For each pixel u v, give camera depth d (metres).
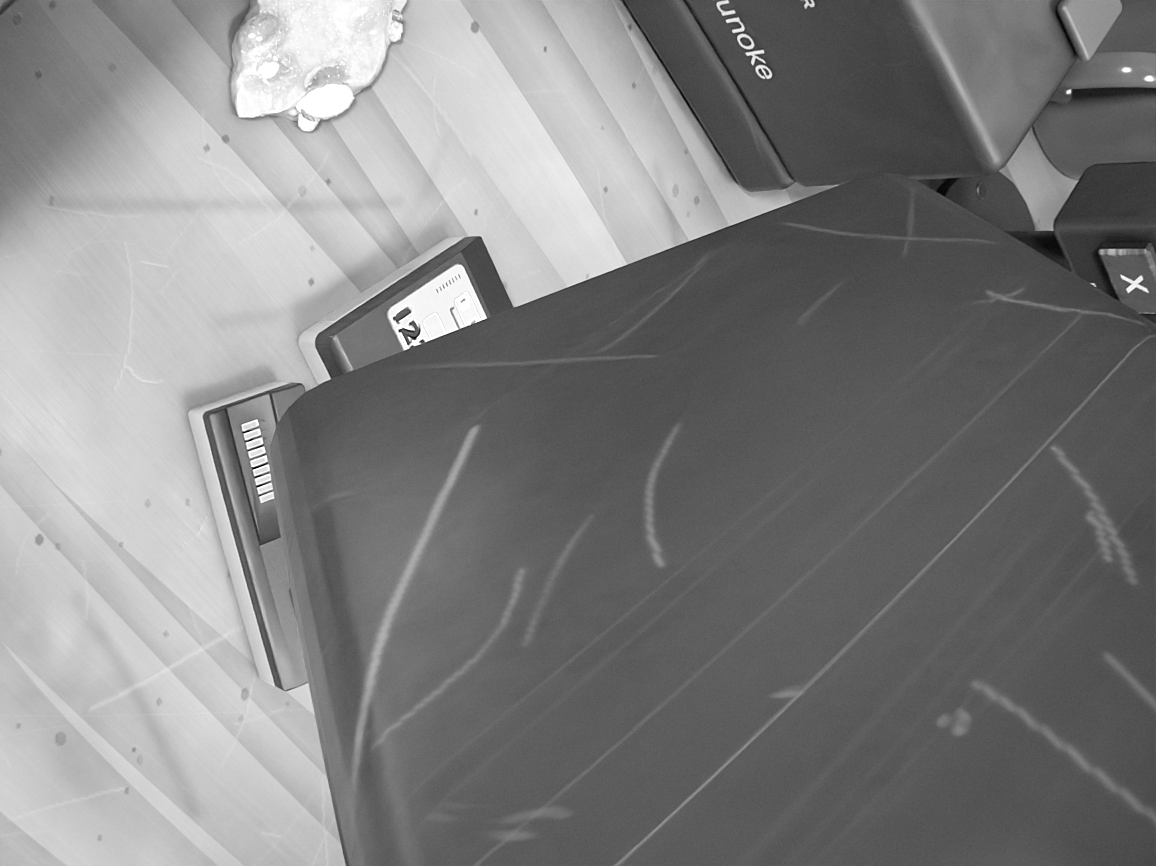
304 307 0.410
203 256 0.390
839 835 0.067
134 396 0.381
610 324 0.123
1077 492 0.084
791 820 0.069
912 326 0.108
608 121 0.471
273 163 0.401
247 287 0.399
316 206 0.410
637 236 0.482
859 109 0.430
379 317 0.401
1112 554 0.078
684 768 0.074
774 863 0.067
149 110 0.377
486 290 0.423
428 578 0.097
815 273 0.121
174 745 0.394
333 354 0.395
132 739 0.386
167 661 0.391
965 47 0.399
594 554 0.094
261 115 0.392
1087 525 0.081
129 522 0.382
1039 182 0.621
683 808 0.072
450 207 0.437
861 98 0.426
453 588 0.095
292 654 0.397
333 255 0.415
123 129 0.373
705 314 0.120
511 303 0.432
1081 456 0.087
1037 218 0.621
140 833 0.388
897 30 0.395
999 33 0.409
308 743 0.420
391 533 0.104
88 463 0.374
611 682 0.082
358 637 0.095
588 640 0.086
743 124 0.473
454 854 0.074
